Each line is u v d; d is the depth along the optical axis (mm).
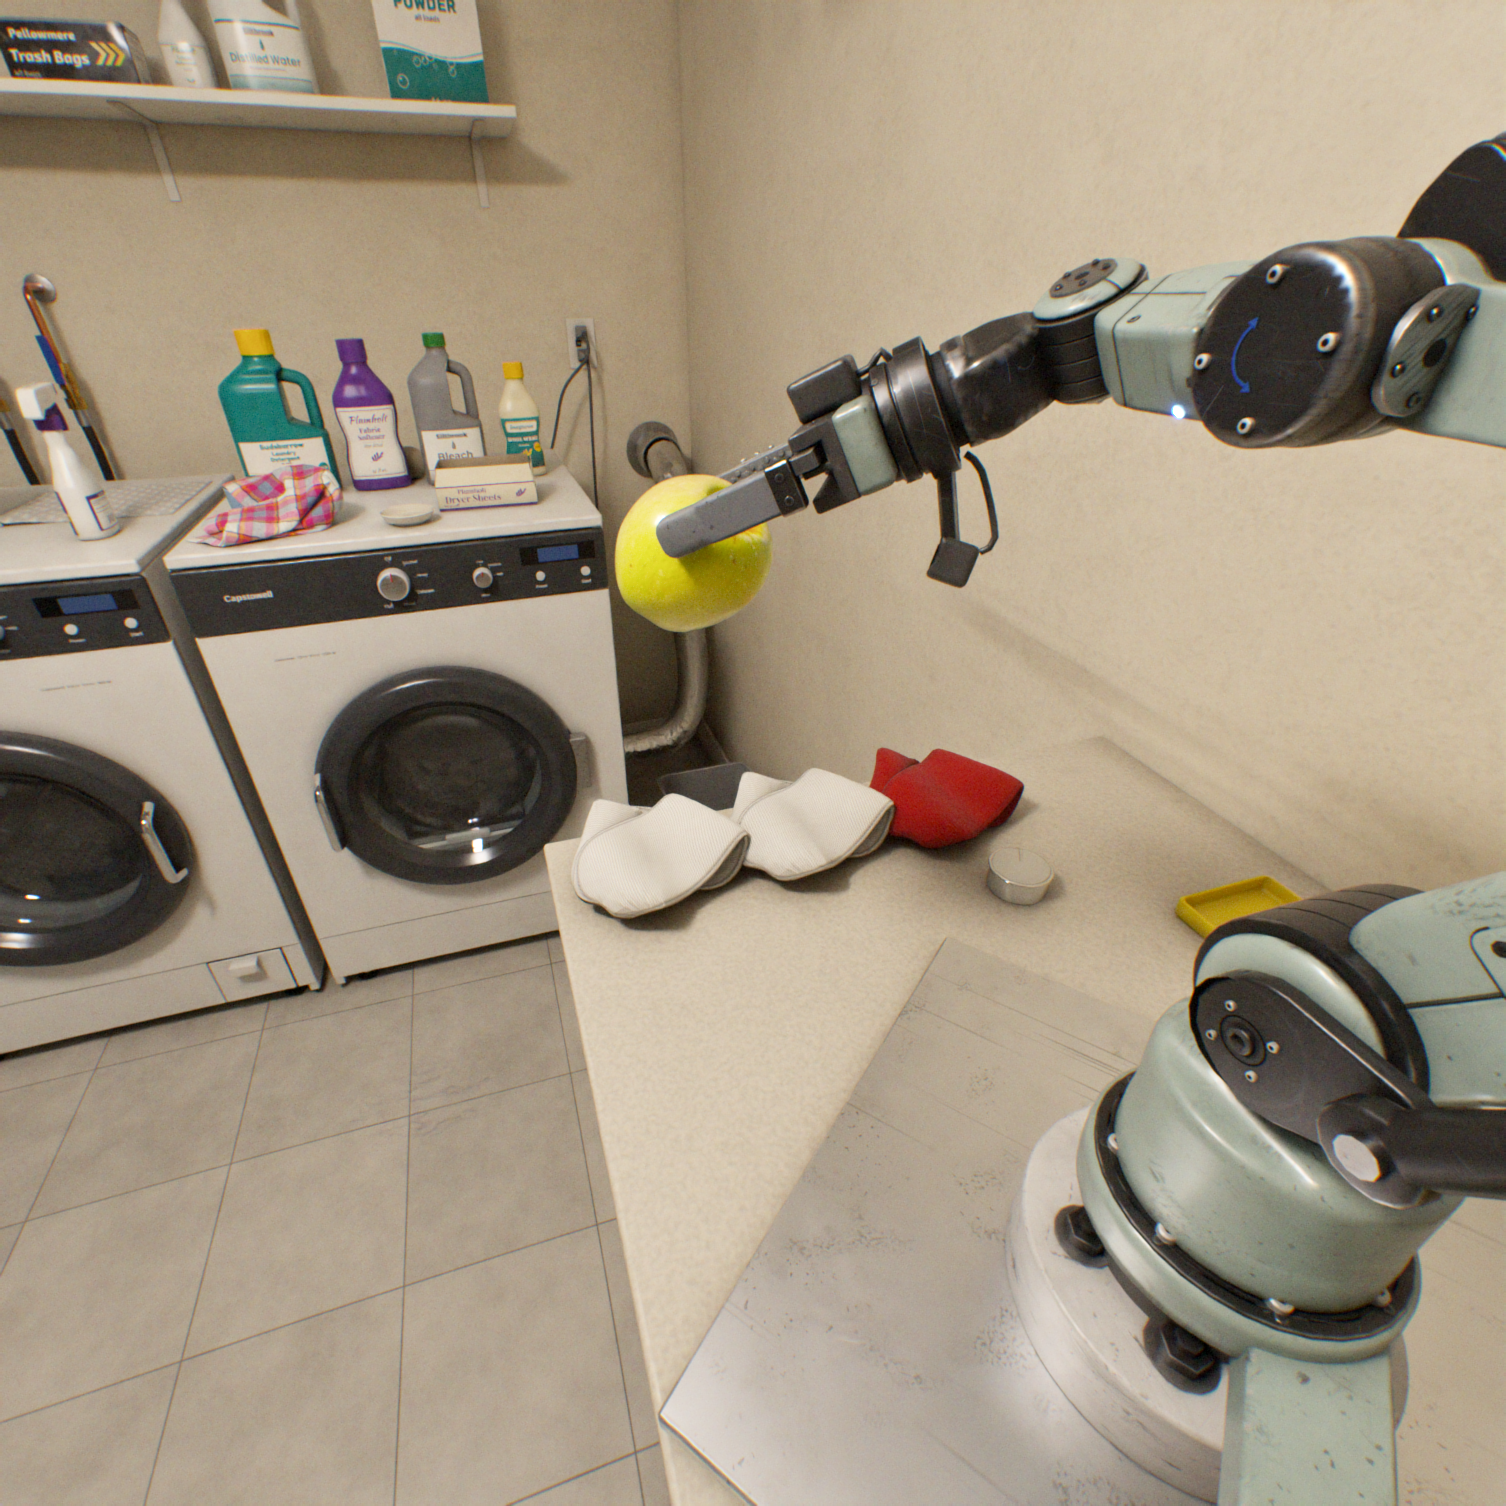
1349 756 582
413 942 1682
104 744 1279
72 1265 1229
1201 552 672
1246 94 575
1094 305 280
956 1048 477
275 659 1291
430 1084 1493
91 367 1676
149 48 1470
